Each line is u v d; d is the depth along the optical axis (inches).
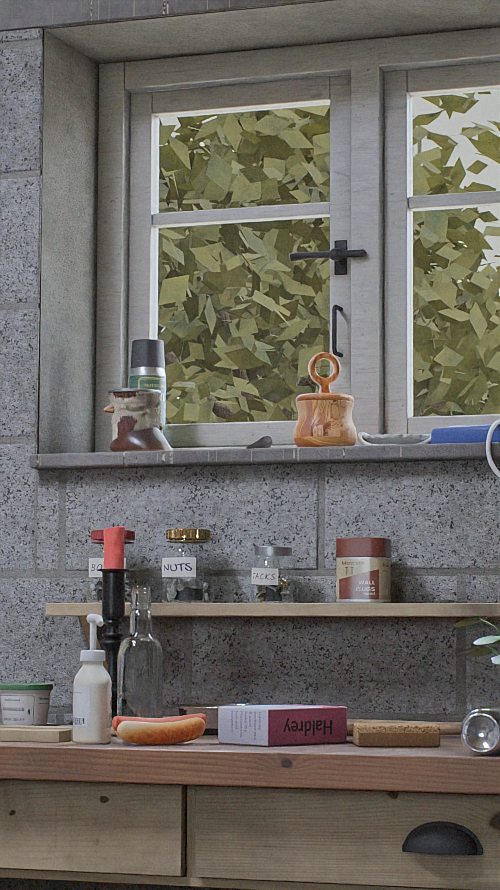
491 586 127.39
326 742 112.54
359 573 125.84
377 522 130.11
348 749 107.60
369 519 130.30
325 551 131.08
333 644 130.42
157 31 141.58
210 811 108.50
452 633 127.97
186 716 111.43
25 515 138.25
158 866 109.20
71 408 143.82
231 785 105.97
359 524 130.49
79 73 146.52
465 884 103.73
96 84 149.25
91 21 139.54
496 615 122.08
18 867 111.84
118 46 145.26
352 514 130.70
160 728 110.31
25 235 139.99
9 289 140.04
